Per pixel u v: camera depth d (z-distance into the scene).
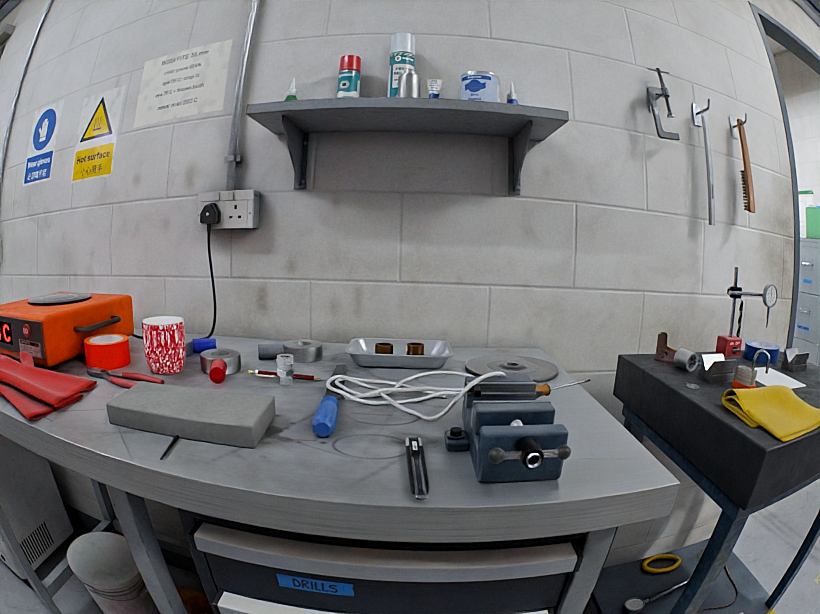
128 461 0.391
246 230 1.018
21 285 1.053
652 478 0.400
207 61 0.965
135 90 0.975
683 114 0.953
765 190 0.965
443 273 1.020
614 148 0.974
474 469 0.450
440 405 0.659
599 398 1.048
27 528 0.789
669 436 0.686
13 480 0.801
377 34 0.954
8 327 0.584
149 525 0.491
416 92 0.796
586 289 1.017
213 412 0.499
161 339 0.690
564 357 1.037
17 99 0.969
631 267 1.008
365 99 0.783
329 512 0.387
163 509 1.126
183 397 0.535
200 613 0.883
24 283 1.052
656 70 0.904
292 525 0.391
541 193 0.993
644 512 0.383
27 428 0.395
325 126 0.928
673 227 0.992
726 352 0.849
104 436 0.433
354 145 0.990
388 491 0.411
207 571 0.473
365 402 0.647
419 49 0.958
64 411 0.470
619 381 0.948
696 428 0.598
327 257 1.022
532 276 1.017
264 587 0.472
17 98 0.968
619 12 0.921
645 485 0.388
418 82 0.797
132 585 0.768
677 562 0.916
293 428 0.549
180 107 0.981
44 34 0.934
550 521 0.385
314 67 0.967
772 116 0.930
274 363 0.843
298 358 0.854
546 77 0.958
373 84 0.971
